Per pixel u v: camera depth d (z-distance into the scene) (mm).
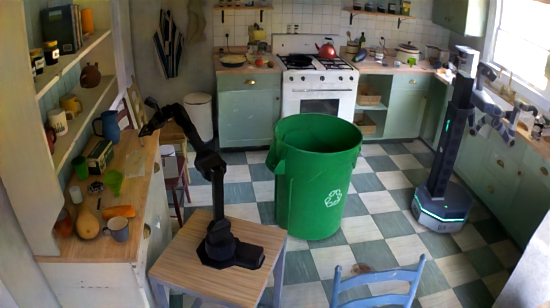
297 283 2312
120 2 2934
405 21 3831
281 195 2606
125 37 3214
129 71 3425
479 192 2952
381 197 3141
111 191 1652
